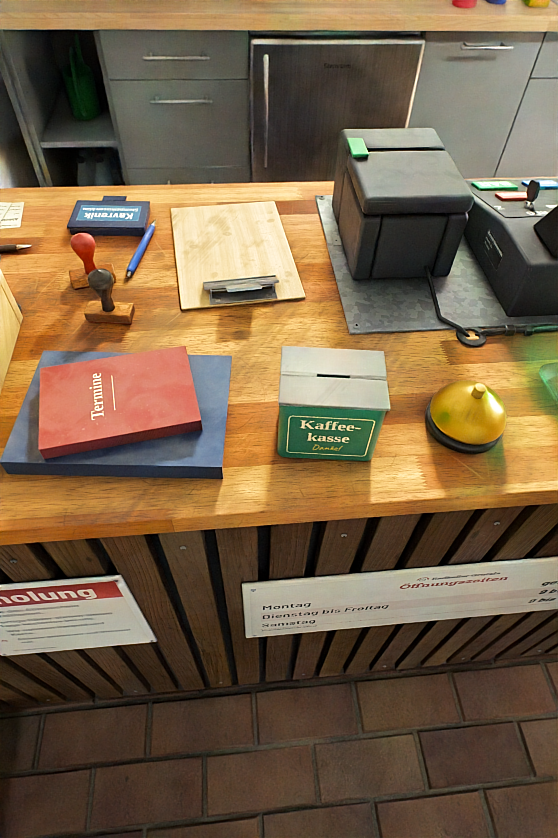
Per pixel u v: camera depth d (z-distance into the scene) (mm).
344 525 579
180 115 1780
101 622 740
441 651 1111
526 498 544
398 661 1185
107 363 572
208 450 526
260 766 1179
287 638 920
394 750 1206
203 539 579
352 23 1587
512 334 672
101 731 1211
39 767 1165
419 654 1114
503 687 1294
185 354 584
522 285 652
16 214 807
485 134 1933
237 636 877
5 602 647
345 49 1639
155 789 1148
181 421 527
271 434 568
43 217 805
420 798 1153
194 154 1887
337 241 780
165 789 1148
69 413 529
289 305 698
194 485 527
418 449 562
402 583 728
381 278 728
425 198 640
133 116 1769
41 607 672
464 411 539
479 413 536
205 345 648
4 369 603
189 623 799
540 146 1989
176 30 1591
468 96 1822
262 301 698
